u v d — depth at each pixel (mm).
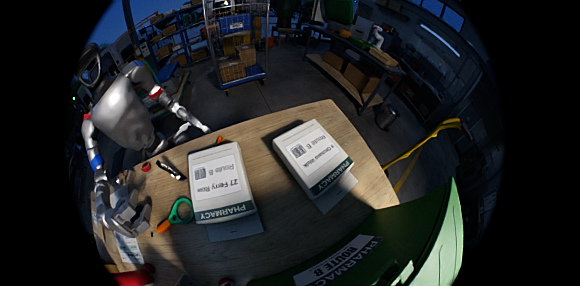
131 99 187
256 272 156
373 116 1743
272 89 1786
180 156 269
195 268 128
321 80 2071
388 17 1653
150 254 95
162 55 1508
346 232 214
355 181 271
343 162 261
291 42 3219
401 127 1732
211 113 1459
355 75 1677
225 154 247
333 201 244
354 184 267
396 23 1571
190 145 290
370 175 293
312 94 1812
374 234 140
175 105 410
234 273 146
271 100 1656
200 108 1492
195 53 2019
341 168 253
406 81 2296
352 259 111
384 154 1377
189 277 105
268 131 337
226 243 184
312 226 223
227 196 203
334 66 2043
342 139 347
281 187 264
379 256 82
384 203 250
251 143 313
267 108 1571
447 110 1294
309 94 1804
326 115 390
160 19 812
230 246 182
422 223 68
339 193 255
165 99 376
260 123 348
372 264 76
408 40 1584
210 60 2316
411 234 72
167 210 188
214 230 189
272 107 1588
